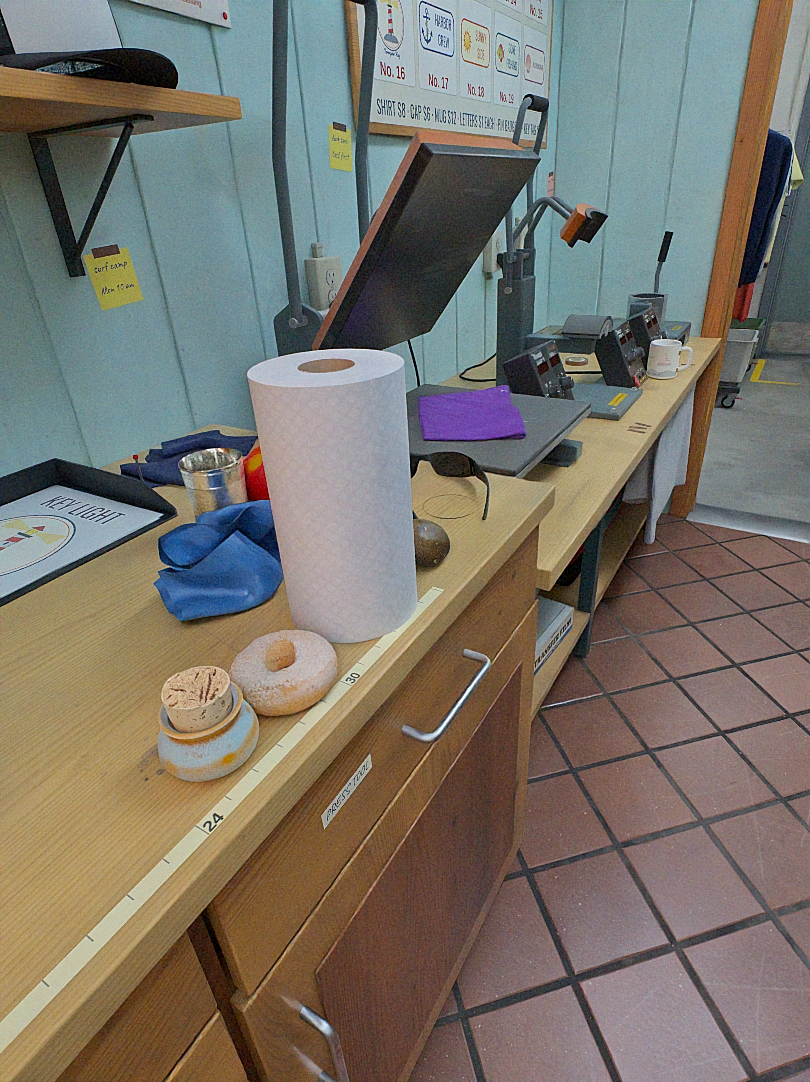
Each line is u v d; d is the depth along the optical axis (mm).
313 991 549
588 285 2327
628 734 1538
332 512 479
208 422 1118
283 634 509
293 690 456
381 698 515
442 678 650
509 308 1537
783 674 1699
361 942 608
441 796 716
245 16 1002
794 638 1830
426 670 609
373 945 636
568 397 1393
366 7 994
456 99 1546
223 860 379
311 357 513
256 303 1161
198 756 400
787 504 2584
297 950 507
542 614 1602
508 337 1572
